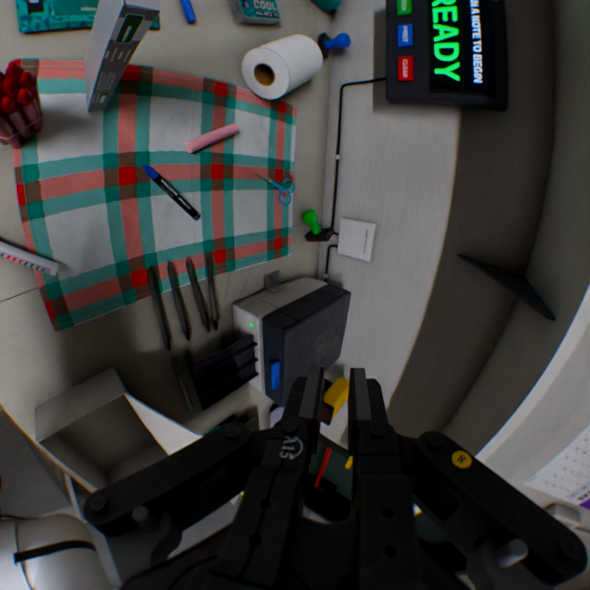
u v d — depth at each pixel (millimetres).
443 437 57
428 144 339
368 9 258
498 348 339
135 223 245
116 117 172
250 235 402
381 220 460
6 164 102
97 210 201
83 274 210
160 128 218
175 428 217
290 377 400
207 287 369
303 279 538
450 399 464
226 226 357
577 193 132
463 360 423
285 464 57
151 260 279
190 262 323
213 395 366
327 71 378
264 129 336
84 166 170
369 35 293
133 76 160
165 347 337
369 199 460
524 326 245
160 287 302
